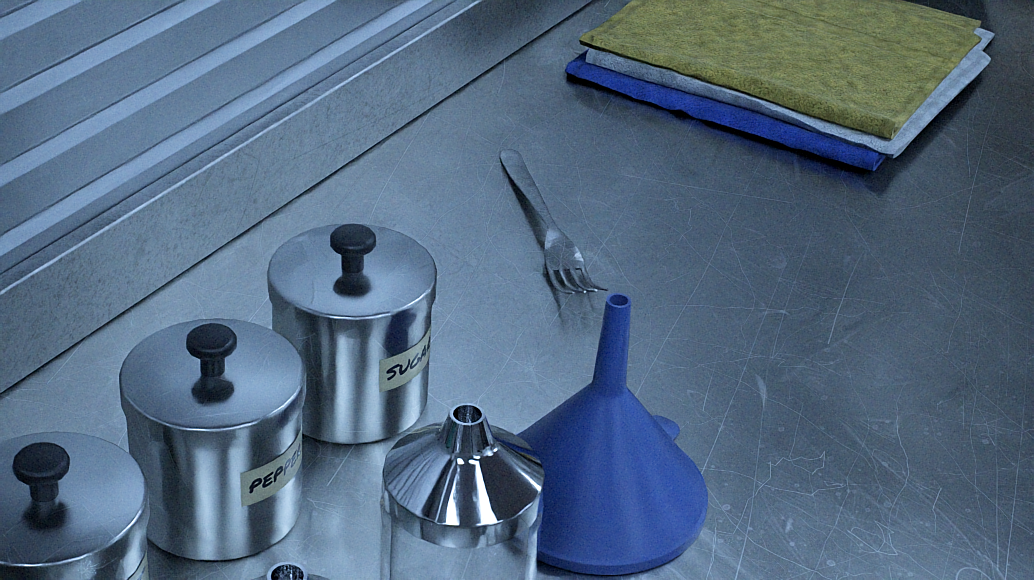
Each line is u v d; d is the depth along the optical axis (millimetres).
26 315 955
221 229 1081
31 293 952
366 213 1132
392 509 760
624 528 877
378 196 1150
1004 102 1309
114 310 1020
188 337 840
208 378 847
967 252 1141
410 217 1132
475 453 752
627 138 1231
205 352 833
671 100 1264
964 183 1211
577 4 1381
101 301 1007
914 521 926
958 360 1045
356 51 1163
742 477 946
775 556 898
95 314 1006
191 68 1029
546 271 1092
